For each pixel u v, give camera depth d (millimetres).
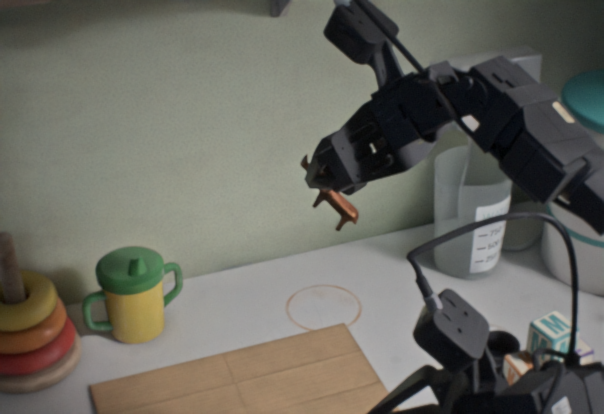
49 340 1057
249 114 1176
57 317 1069
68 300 1217
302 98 1190
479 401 728
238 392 1058
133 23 1067
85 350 1123
